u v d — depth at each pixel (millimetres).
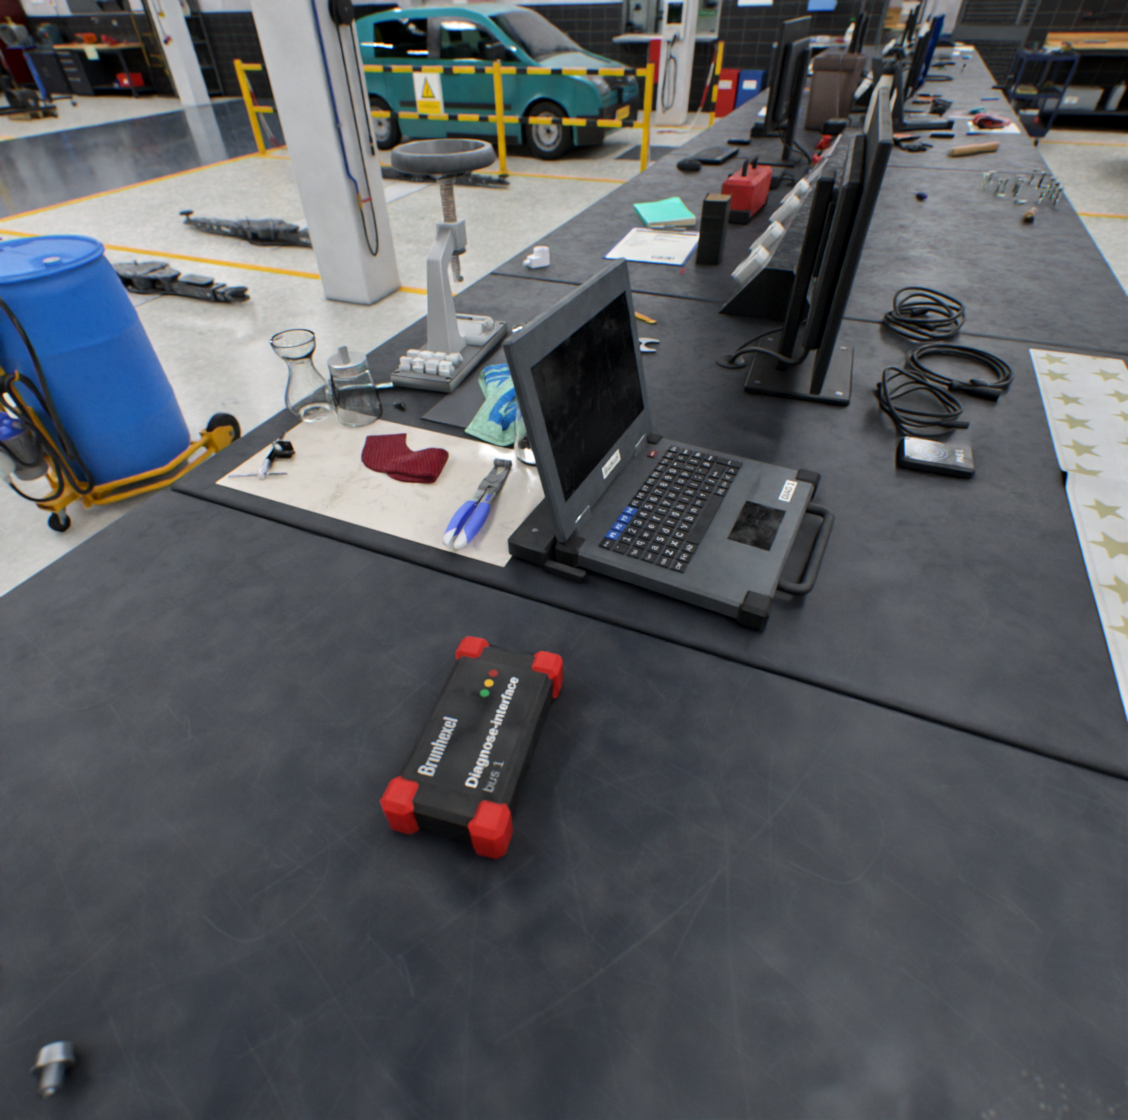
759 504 848
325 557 835
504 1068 434
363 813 572
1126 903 502
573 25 10411
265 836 558
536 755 611
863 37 4442
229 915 511
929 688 658
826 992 462
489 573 804
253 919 508
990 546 821
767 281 1342
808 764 598
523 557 814
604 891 518
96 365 2296
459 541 825
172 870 538
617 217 2044
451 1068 435
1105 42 7849
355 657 707
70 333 2201
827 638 712
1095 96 8178
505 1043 444
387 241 4250
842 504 894
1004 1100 416
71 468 2517
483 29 7230
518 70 6659
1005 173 2377
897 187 2255
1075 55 6954
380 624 743
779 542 790
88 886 530
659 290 1542
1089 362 1202
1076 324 1336
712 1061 434
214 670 698
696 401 1125
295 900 518
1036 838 541
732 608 721
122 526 894
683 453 942
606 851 542
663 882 522
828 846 540
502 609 757
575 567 803
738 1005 458
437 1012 459
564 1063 435
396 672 690
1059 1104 414
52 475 2570
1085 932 487
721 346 1295
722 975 472
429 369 1169
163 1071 437
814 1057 435
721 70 9775
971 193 2168
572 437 770
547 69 6547
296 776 600
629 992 465
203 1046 447
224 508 921
